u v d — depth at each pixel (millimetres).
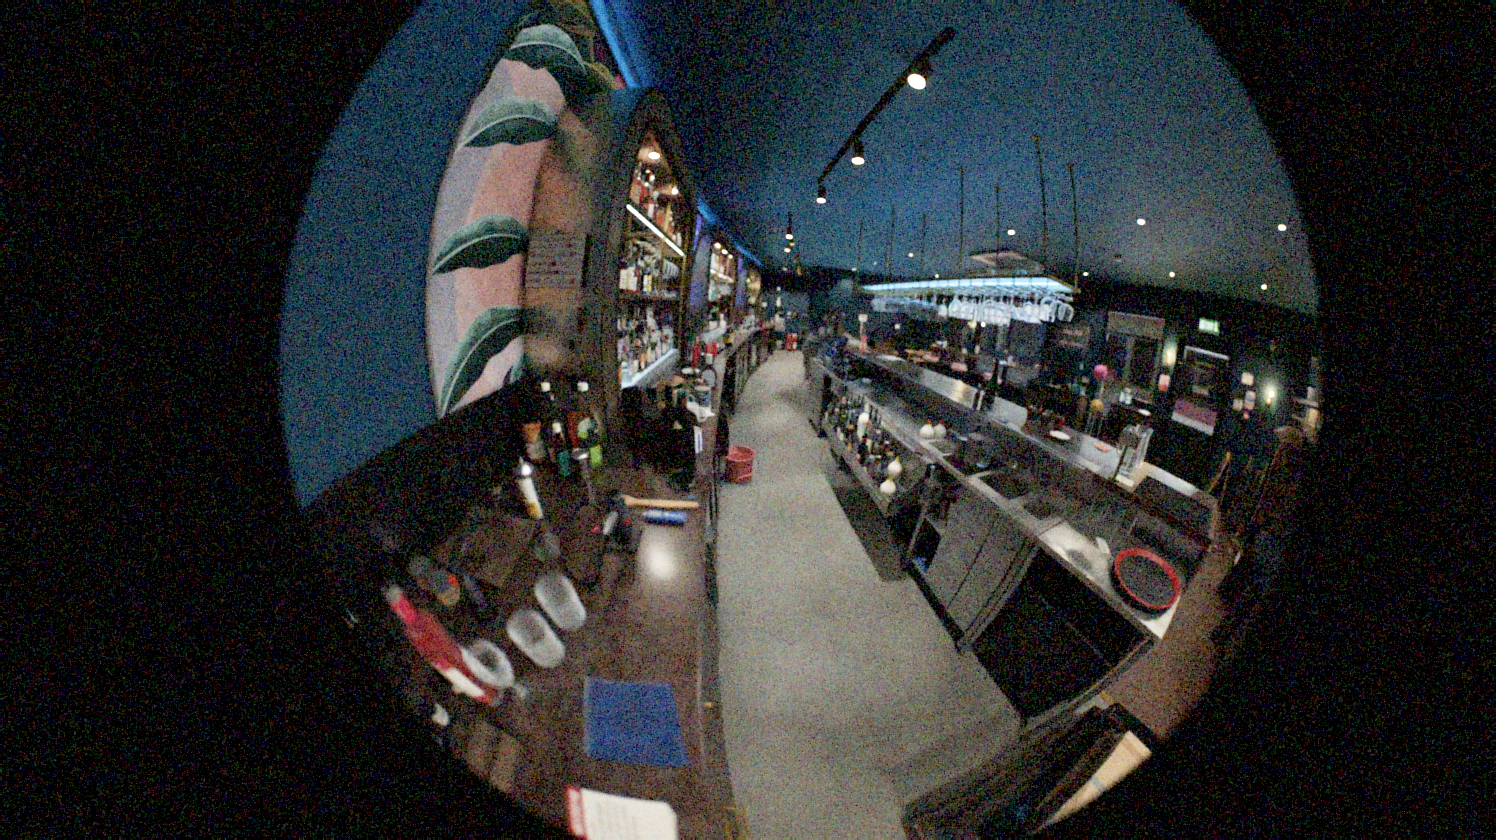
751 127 1508
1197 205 492
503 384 709
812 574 1610
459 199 365
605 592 420
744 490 2486
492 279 605
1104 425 2990
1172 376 1863
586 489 737
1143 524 572
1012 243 2884
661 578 506
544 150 679
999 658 731
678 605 447
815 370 4013
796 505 2350
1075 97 558
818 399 3772
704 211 3980
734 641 1066
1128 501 625
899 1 458
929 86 905
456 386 472
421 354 329
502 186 531
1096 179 1032
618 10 503
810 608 1338
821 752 485
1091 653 342
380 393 183
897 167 1830
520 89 392
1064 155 998
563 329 839
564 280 818
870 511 2315
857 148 1322
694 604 459
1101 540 641
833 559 1754
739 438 3524
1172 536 399
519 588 322
